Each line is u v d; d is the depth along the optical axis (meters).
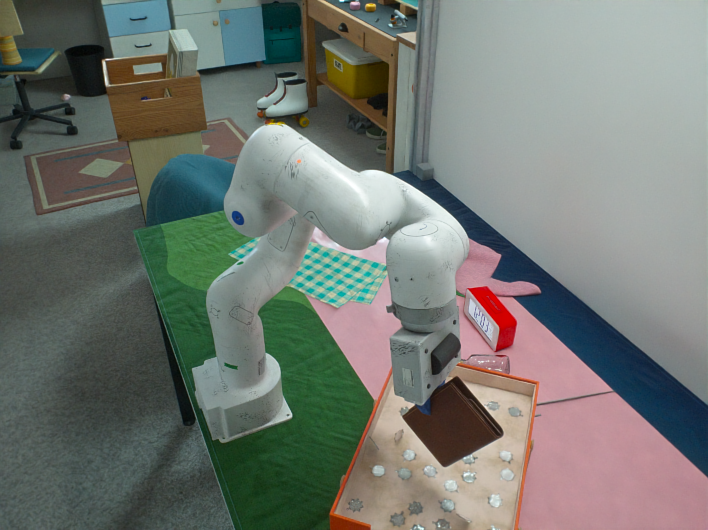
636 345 1.250
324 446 1.050
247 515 0.946
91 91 4.226
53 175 3.316
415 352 0.728
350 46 3.750
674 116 1.043
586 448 1.047
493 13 1.399
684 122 1.028
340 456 1.033
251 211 0.801
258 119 3.949
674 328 1.152
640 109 1.101
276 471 1.009
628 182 1.166
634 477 1.000
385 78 3.694
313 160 0.737
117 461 1.862
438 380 0.781
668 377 1.182
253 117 3.975
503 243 1.549
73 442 1.918
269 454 1.036
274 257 1.007
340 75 3.753
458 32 1.536
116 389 2.095
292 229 0.970
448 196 1.738
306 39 3.861
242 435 1.063
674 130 1.049
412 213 0.773
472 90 1.542
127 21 3.994
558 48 1.245
